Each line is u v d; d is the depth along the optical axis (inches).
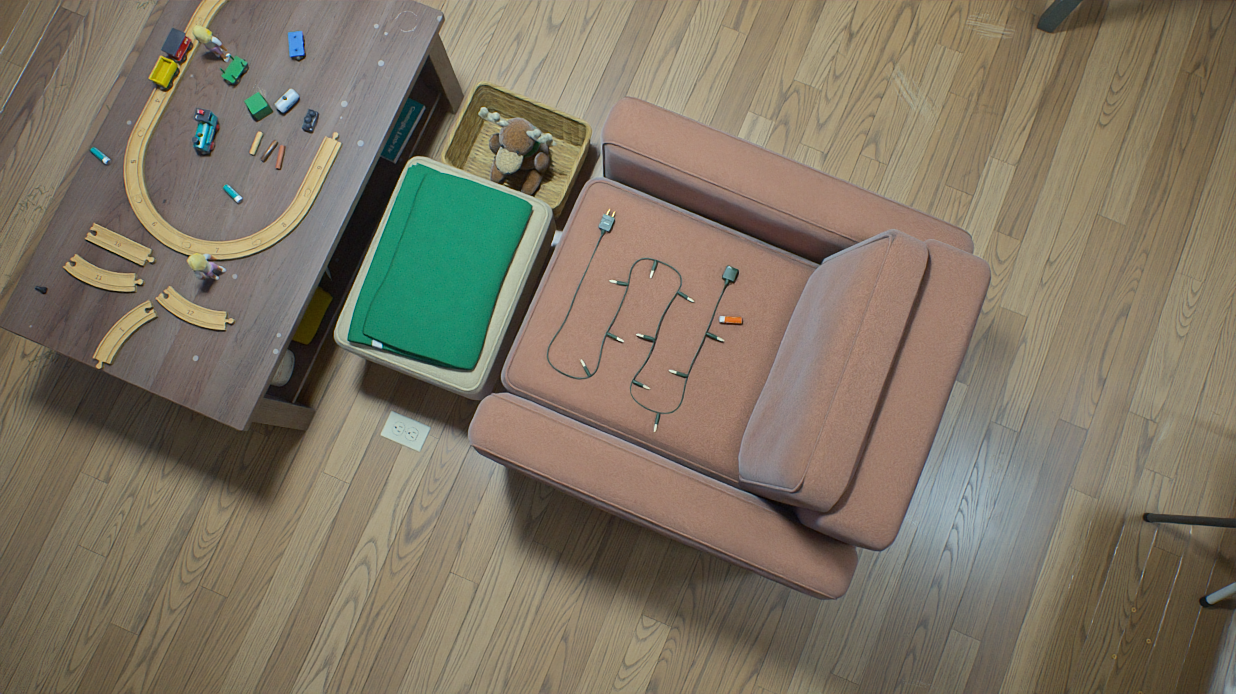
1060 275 101.65
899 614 96.08
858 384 66.17
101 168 83.78
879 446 67.29
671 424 81.63
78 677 94.44
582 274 83.65
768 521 74.24
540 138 93.67
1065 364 100.18
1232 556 97.27
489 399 76.23
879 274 67.76
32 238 101.27
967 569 96.83
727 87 104.59
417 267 85.33
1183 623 96.20
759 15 105.93
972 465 98.46
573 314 83.16
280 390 93.50
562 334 82.88
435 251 85.70
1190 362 100.33
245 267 82.52
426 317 84.75
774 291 83.55
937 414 67.92
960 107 104.47
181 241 82.34
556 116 98.26
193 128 84.42
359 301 85.55
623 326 83.24
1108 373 100.07
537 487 97.71
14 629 95.09
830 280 73.45
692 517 74.16
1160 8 106.48
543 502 97.48
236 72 84.29
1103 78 105.14
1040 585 96.65
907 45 105.54
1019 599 96.42
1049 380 99.90
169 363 81.17
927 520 97.55
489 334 86.16
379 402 98.91
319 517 97.05
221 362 81.23
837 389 66.43
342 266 95.47
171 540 96.57
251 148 83.78
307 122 83.63
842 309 68.54
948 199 102.84
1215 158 103.83
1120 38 105.89
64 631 95.10
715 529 74.03
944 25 105.94
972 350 100.31
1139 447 98.90
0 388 98.78
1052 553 97.15
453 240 85.93
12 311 81.74
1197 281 101.69
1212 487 98.33
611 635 95.52
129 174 83.23
